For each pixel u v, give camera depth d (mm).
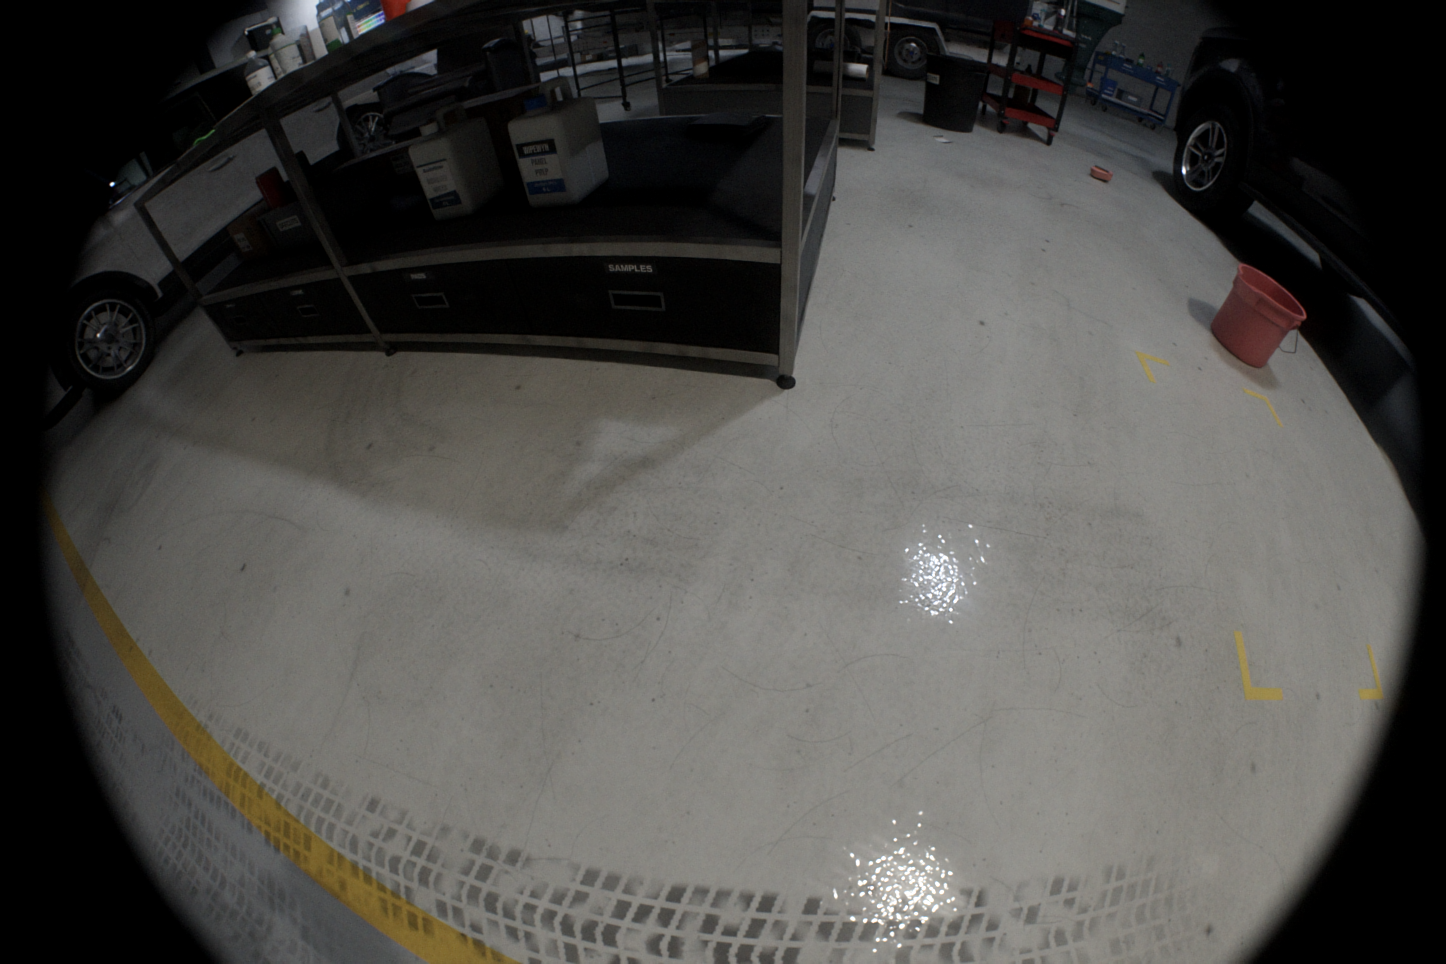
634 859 527
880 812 548
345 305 1071
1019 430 918
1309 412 946
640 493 868
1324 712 475
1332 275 1712
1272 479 804
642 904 489
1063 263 1370
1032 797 531
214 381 1332
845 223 1494
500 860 518
